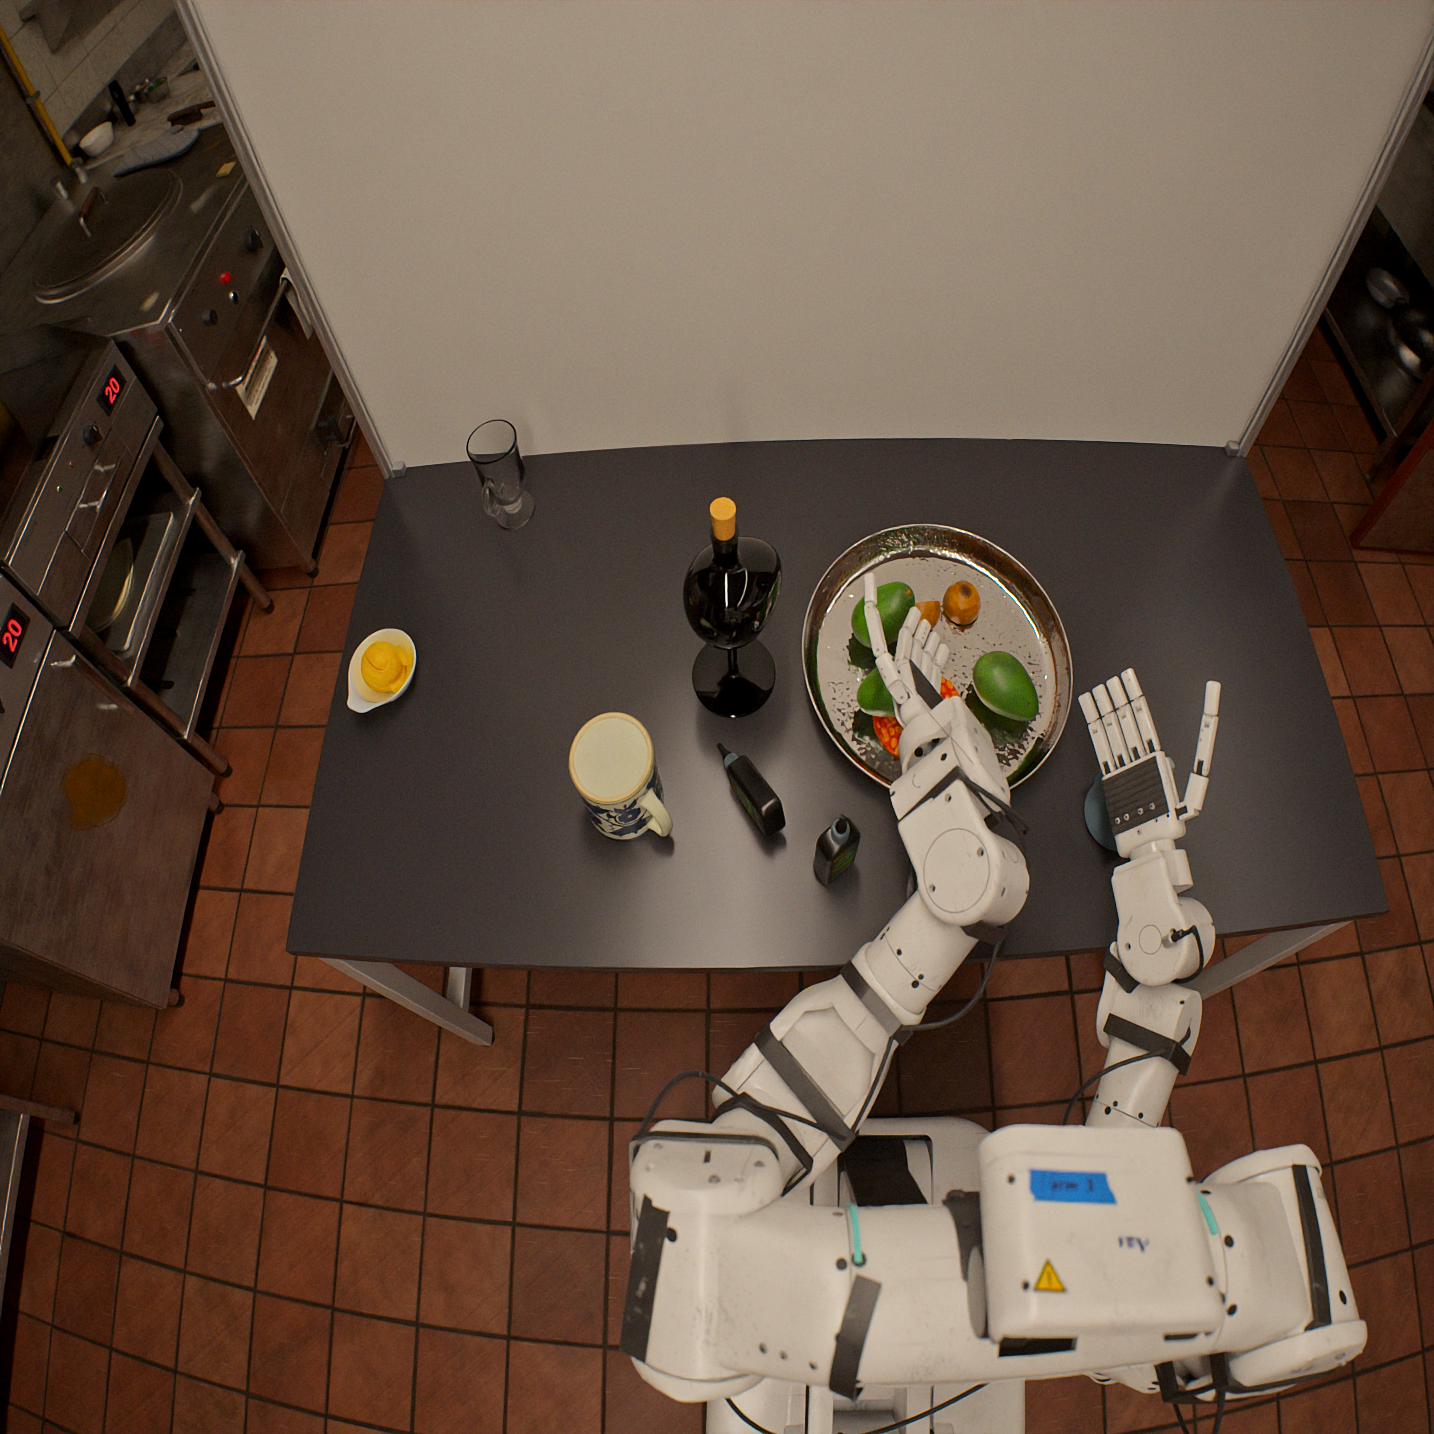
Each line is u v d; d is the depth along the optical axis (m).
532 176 0.918
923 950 0.707
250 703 2.103
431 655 1.157
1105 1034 0.780
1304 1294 0.406
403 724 1.110
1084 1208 0.352
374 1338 1.413
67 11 1.678
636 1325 0.472
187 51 2.283
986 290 1.038
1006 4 0.730
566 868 1.005
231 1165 1.573
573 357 1.152
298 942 0.980
